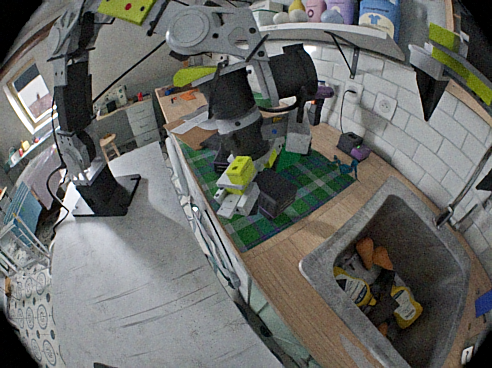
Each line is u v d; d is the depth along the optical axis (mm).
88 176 245
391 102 413
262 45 121
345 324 182
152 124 2008
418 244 341
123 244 241
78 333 91
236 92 167
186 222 290
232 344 151
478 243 169
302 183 419
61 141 160
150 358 114
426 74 81
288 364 604
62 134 151
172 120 717
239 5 731
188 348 139
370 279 434
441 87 76
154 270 218
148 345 128
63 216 254
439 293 222
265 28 469
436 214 333
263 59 131
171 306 181
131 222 277
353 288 371
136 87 1931
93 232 245
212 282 216
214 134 585
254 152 222
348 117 615
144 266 219
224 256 562
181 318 171
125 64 1485
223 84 150
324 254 280
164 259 234
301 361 223
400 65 313
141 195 330
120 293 176
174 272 221
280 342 520
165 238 262
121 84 1716
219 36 113
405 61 288
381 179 448
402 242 399
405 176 469
